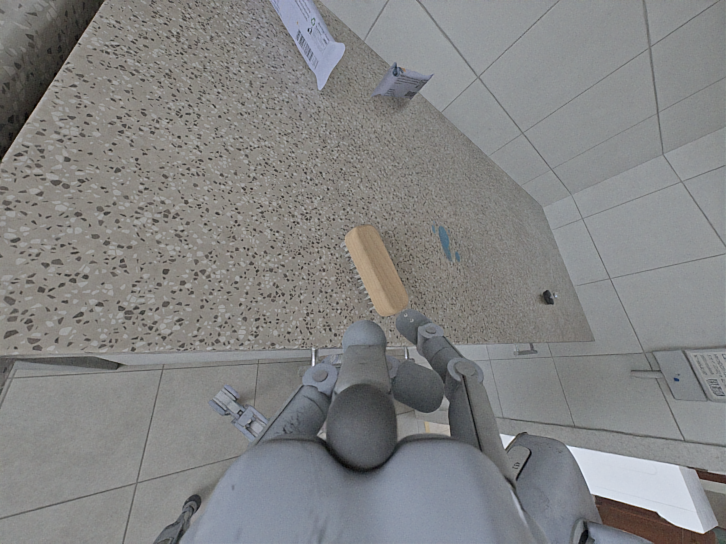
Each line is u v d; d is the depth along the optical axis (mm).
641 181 832
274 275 202
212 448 804
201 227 179
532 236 769
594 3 438
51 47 174
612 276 847
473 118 636
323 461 53
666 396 712
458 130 653
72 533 596
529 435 356
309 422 100
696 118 680
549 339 557
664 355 697
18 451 588
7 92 147
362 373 73
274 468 50
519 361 1025
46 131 144
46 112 147
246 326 176
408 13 434
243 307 179
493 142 713
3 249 120
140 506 674
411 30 457
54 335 121
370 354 89
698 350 649
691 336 696
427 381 114
